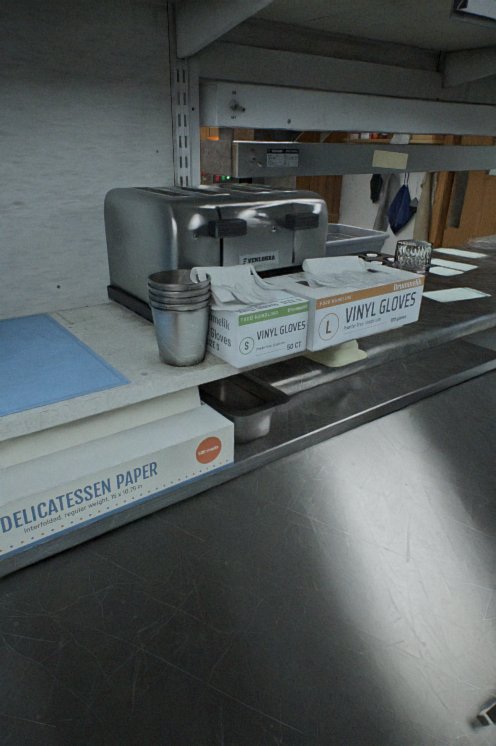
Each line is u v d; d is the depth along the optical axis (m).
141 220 0.733
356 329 0.765
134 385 0.608
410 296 0.819
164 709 0.525
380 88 1.113
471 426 0.958
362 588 0.677
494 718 0.596
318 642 0.614
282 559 0.669
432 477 0.844
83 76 0.774
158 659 0.552
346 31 0.980
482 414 0.992
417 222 4.021
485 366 1.064
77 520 0.583
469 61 1.159
